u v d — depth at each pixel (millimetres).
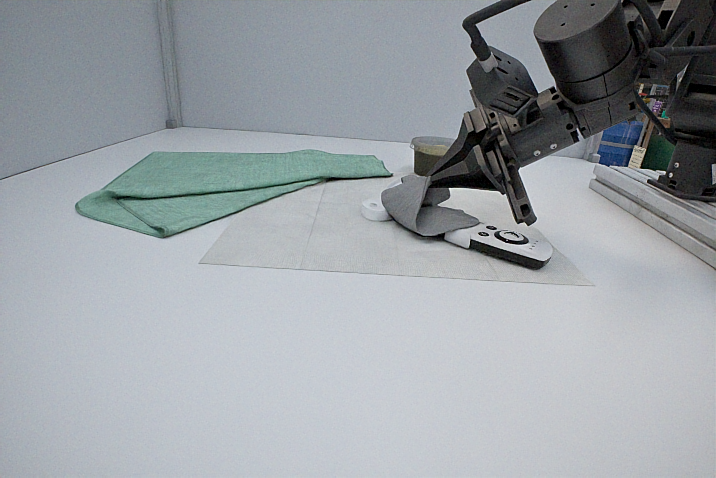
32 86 517
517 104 304
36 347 217
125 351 221
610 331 269
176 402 191
